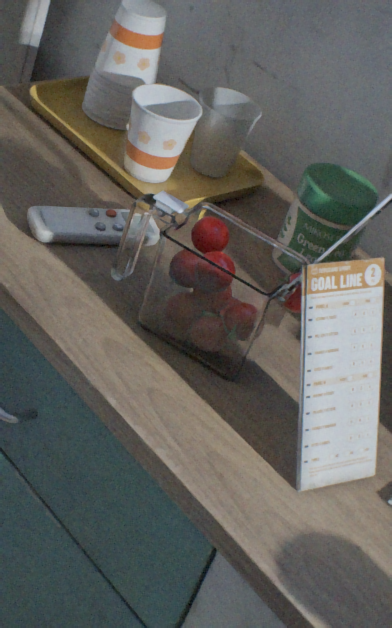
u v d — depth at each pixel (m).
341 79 1.363
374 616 0.936
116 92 1.417
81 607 1.196
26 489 1.232
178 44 1.563
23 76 1.744
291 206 1.275
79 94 1.495
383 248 1.365
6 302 1.164
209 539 0.994
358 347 1.034
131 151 1.353
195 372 1.126
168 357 1.134
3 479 1.264
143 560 1.098
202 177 1.405
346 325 1.024
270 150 1.473
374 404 1.052
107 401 1.068
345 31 1.344
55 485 1.188
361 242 1.389
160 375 1.111
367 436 1.054
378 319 1.040
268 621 0.978
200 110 1.338
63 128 1.401
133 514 1.096
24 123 1.413
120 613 1.144
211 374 1.129
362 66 1.336
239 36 1.475
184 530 1.042
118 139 1.429
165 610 1.087
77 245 1.243
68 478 1.168
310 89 1.403
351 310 1.024
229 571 1.005
